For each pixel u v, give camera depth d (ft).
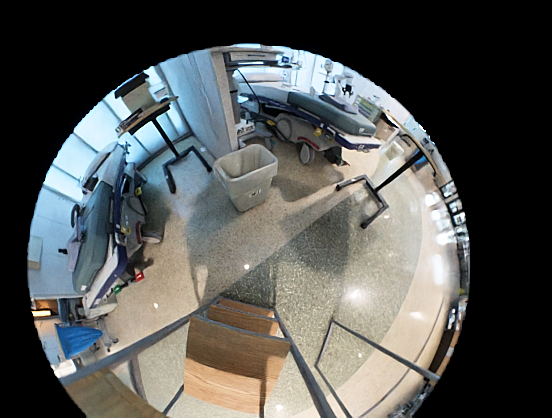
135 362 0.494
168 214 3.256
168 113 2.093
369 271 2.577
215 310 2.012
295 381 2.450
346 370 2.309
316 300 2.662
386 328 2.289
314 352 2.514
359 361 2.289
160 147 3.505
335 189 2.895
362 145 1.261
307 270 2.754
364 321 2.445
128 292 3.142
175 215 3.222
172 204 3.285
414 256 2.337
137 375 0.478
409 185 2.547
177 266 3.042
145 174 3.713
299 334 2.611
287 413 2.276
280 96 1.366
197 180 3.300
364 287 2.553
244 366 1.199
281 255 2.842
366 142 1.192
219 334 1.265
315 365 2.413
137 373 0.484
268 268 2.838
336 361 2.402
